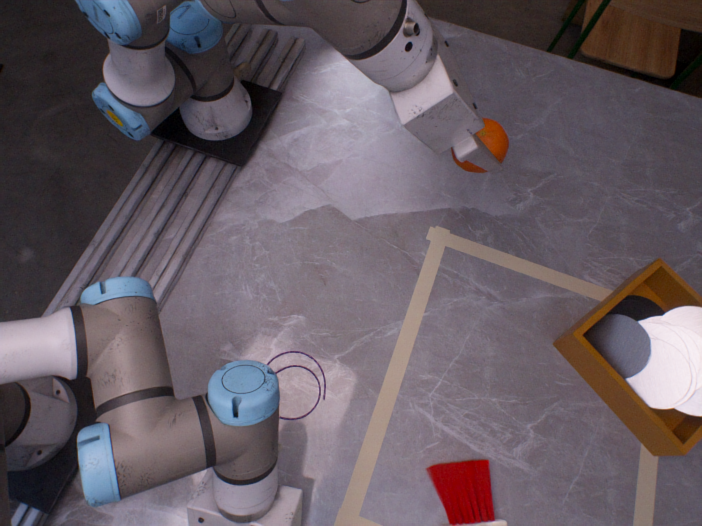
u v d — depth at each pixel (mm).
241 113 863
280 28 1047
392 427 730
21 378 385
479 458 719
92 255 790
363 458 711
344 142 935
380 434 725
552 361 783
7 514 506
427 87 382
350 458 710
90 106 2027
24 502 636
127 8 468
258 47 985
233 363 441
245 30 1000
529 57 1049
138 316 426
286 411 732
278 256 833
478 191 906
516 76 1025
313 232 854
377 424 731
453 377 765
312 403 738
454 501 672
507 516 690
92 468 361
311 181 896
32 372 385
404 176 911
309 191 887
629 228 890
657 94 1025
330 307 801
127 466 370
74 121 1993
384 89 993
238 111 856
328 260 834
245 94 896
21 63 2100
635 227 891
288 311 795
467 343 788
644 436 722
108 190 1873
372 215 874
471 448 724
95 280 793
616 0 1436
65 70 2097
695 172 948
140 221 846
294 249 840
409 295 816
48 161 1911
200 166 883
